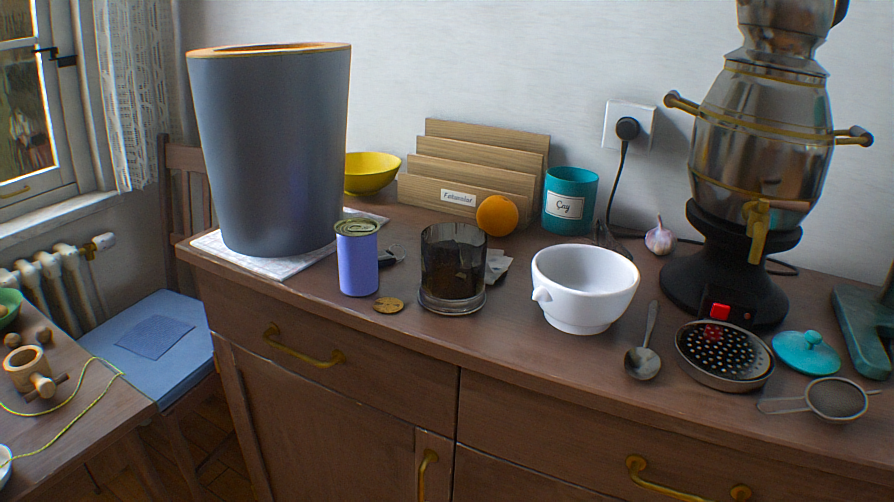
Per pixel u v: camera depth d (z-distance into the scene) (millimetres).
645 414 490
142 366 1054
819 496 443
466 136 985
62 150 1227
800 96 497
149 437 1422
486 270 698
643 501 556
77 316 1246
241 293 771
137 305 1285
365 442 775
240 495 1272
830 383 471
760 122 516
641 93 822
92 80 1192
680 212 863
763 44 521
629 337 597
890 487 399
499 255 764
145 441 1407
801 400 479
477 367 570
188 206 1291
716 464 492
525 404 584
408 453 734
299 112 663
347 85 736
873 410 453
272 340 726
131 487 1235
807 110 498
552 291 573
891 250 697
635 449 534
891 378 500
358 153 1094
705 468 500
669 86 795
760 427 447
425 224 895
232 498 1258
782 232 574
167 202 1318
